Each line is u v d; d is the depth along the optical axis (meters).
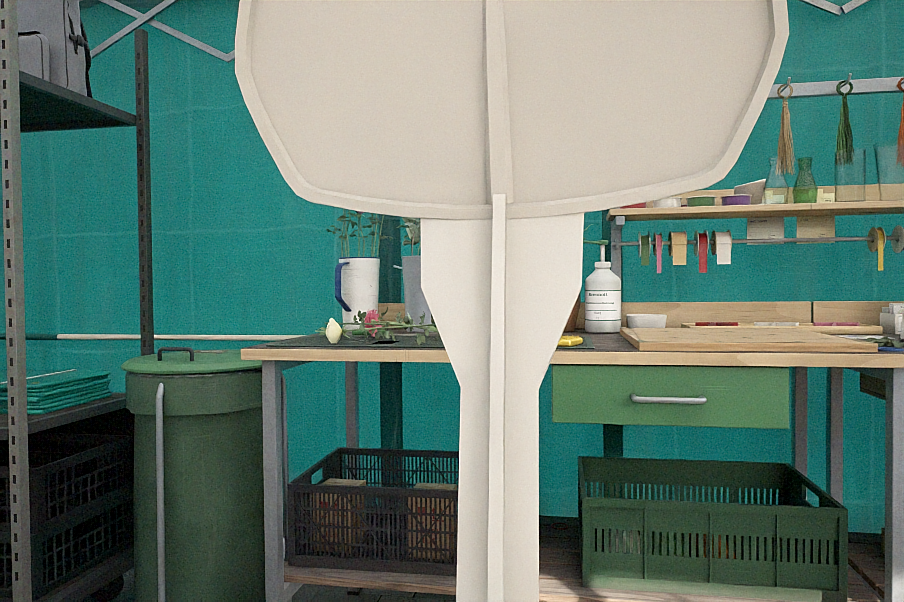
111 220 2.679
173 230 2.631
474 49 0.101
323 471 1.990
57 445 2.213
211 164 2.583
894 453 1.353
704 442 2.284
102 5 2.641
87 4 2.646
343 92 0.106
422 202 0.110
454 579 1.652
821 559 1.520
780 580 1.536
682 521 1.569
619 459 1.962
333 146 0.109
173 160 2.620
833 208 1.771
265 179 2.551
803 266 2.199
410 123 0.106
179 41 2.599
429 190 0.109
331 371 2.532
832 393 1.925
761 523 1.539
